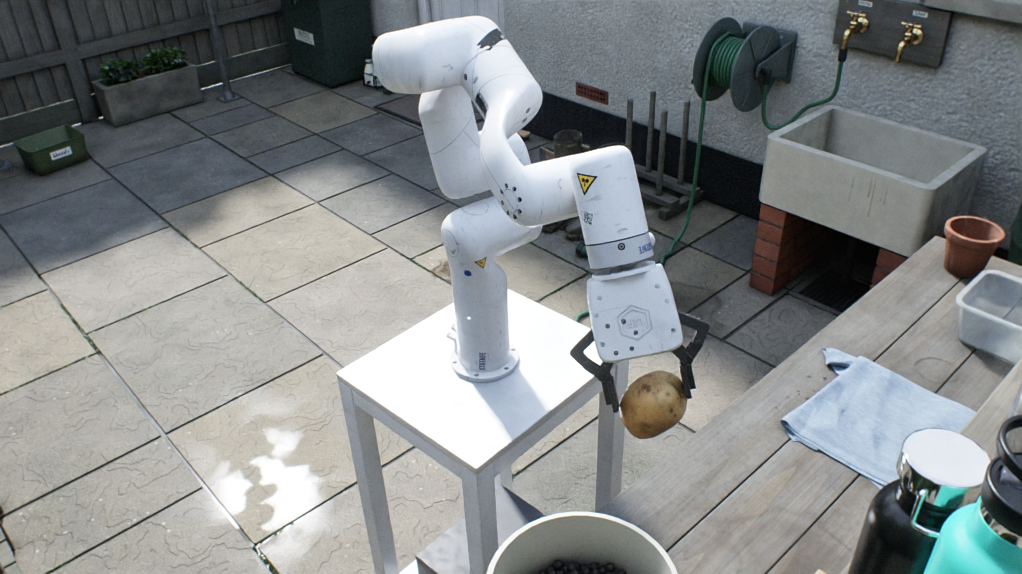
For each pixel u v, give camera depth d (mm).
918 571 542
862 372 1350
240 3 5307
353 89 5220
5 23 4424
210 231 3679
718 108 3531
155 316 3116
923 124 2888
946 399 1283
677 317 933
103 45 4801
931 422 1240
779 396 1335
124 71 4754
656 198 3652
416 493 2321
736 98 3047
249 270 3381
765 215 2966
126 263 3463
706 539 1097
